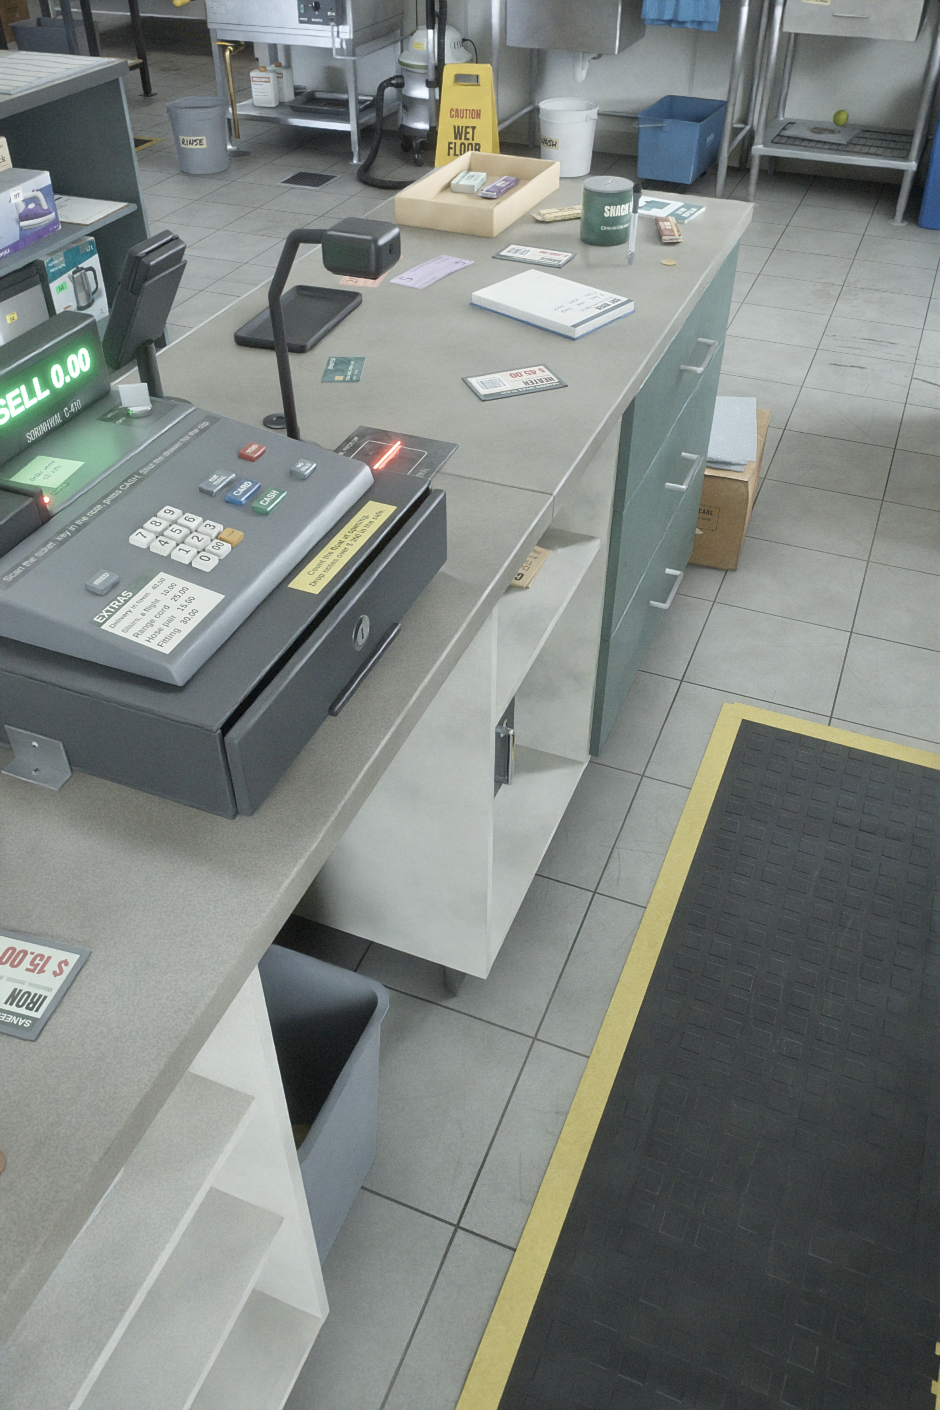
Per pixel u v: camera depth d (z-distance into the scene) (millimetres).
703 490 2710
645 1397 1404
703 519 2757
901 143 4984
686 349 1938
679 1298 1494
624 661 2143
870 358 3817
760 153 4945
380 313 1733
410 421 1453
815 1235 1556
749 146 5466
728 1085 1735
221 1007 803
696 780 2250
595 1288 1505
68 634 884
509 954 1930
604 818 2174
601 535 1796
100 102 3403
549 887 2043
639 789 2235
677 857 2094
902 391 3620
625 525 1818
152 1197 967
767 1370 1425
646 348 1629
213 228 4882
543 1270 1524
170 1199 966
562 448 1396
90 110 3433
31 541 948
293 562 995
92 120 3451
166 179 5455
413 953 1804
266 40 5446
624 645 2097
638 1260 1533
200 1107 1032
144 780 916
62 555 940
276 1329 1360
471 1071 1758
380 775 993
